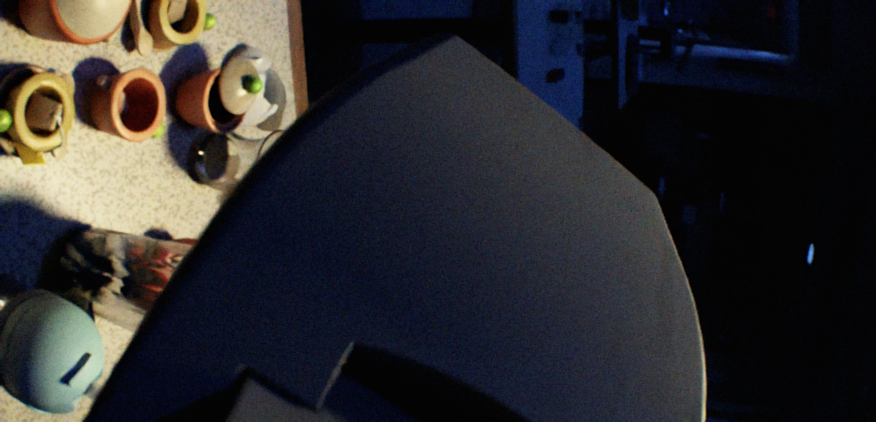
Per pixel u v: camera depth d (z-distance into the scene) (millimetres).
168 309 64
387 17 2306
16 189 381
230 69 507
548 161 106
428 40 113
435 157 89
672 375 93
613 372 87
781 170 6830
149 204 509
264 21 612
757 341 6504
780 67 5577
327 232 75
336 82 2021
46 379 295
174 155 529
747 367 6052
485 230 87
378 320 74
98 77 438
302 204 75
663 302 101
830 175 4529
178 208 541
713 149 6920
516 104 115
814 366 4930
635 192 124
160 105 457
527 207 94
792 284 6005
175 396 61
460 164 91
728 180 7185
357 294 74
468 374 77
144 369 60
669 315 100
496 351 80
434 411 91
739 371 6006
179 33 467
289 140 78
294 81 673
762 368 5991
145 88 451
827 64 6132
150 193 508
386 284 76
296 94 679
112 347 481
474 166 92
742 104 6816
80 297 393
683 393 93
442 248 82
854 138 4202
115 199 473
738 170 6853
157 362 61
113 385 59
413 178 85
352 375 84
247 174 75
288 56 657
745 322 6894
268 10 615
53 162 410
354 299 74
